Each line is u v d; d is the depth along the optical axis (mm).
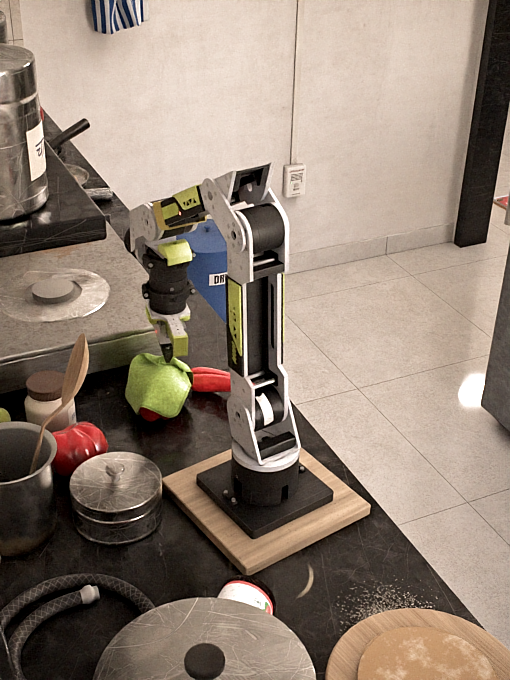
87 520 1262
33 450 1296
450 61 3595
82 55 2989
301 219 3660
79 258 1784
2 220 663
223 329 1763
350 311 3512
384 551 1279
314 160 3553
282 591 1215
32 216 675
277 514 1288
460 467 2752
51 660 1116
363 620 1130
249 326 1252
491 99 3666
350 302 3569
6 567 1241
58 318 1590
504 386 2779
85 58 2998
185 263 1394
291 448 1294
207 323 1781
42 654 1123
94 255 1796
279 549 1252
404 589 1222
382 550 1281
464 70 3643
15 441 1293
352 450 2809
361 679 1048
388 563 1260
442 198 3912
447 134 3760
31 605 1187
